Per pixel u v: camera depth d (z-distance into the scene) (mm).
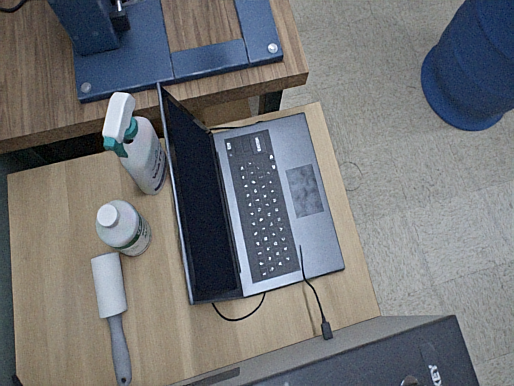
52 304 723
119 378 677
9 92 705
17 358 694
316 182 806
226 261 692
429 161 1721
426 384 446
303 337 737
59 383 687
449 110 1740
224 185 789
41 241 753
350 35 1880
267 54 742
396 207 1650
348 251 789
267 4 774
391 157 1714
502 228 1657
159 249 764
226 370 628
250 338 730
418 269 1582
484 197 1691
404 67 1850
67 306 723
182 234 551
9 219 761
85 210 775
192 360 712
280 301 752
